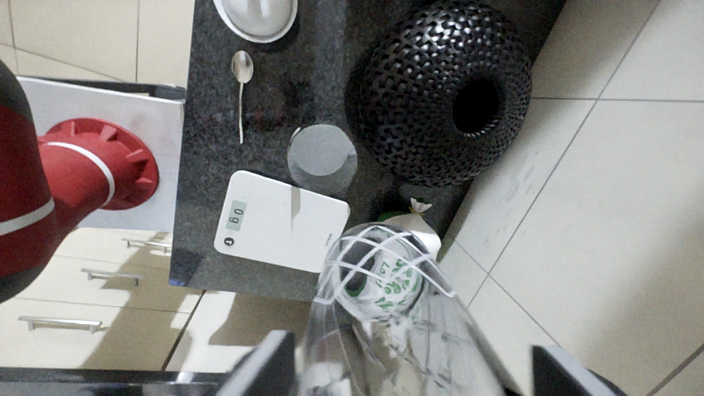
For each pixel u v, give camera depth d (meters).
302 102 0.390
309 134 0.389
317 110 0.398
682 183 0.236
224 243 0.439
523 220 0.380
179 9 0.970
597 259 0.283
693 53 0.250
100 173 0.443
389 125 0.303
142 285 0.823
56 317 0.659
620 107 0.297
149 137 0.523
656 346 0.228
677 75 0.257
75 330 0.646
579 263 0.299
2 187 0.229
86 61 0.982
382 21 0.366
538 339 0.321
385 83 0.291
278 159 0.418
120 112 0.497
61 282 0.746
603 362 0.258
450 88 0.269
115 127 0.497
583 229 0.303
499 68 0.273
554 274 0.322
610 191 0.287
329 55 0.371
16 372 0.510
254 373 0.063
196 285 0.485
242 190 0.410
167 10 0.965
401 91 0.282
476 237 0.460
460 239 0.498
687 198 0.231
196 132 0.380
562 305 0.305
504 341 0.363
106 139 0.489
